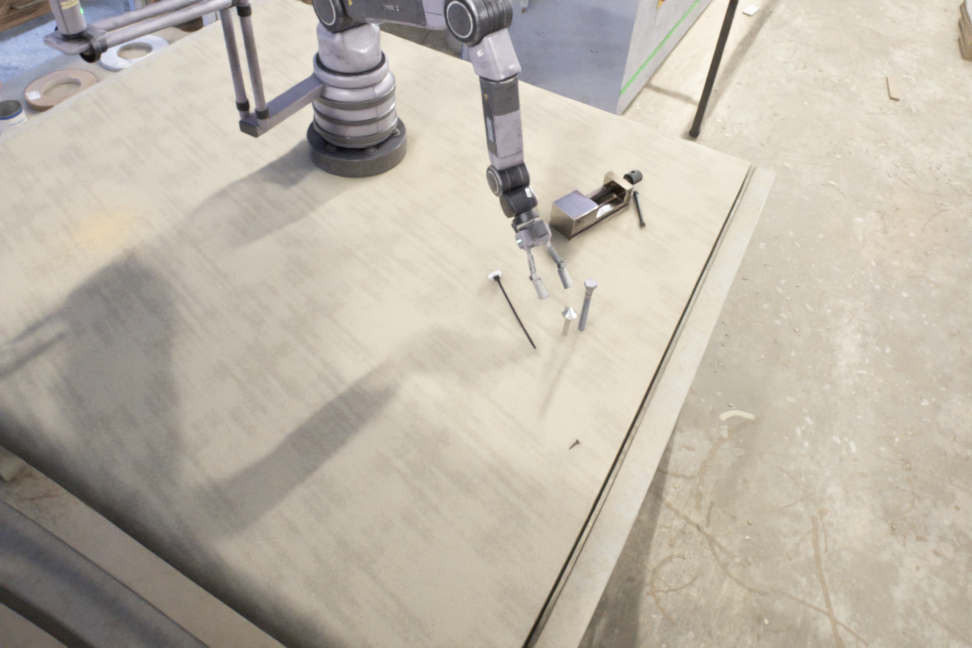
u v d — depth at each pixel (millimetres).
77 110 1529
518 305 1234
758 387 2238
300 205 1372
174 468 946
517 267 1303
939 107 3733
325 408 1046
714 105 3511
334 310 1186
